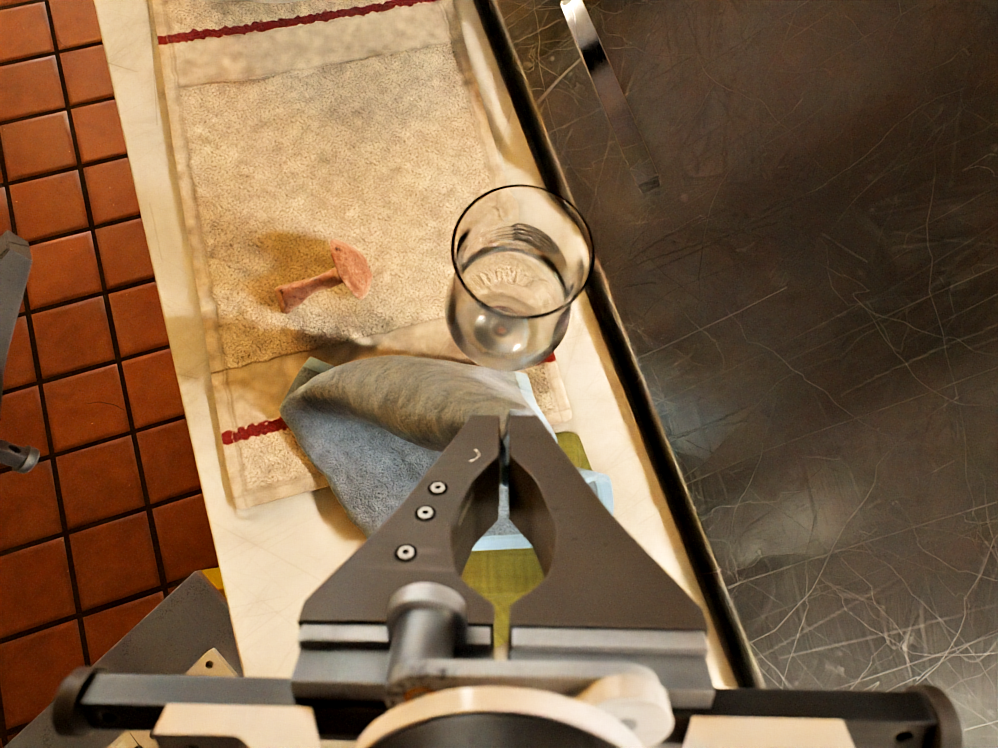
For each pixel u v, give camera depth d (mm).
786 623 340
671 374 374
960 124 332
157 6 438
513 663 115
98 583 1189
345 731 131
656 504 379
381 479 353
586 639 133
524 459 183
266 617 349
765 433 353
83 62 1464
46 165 1394
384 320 392
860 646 327
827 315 347
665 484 395
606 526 160
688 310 374
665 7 397
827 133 355
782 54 368
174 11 438
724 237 370
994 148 326
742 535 352
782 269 357
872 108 348
